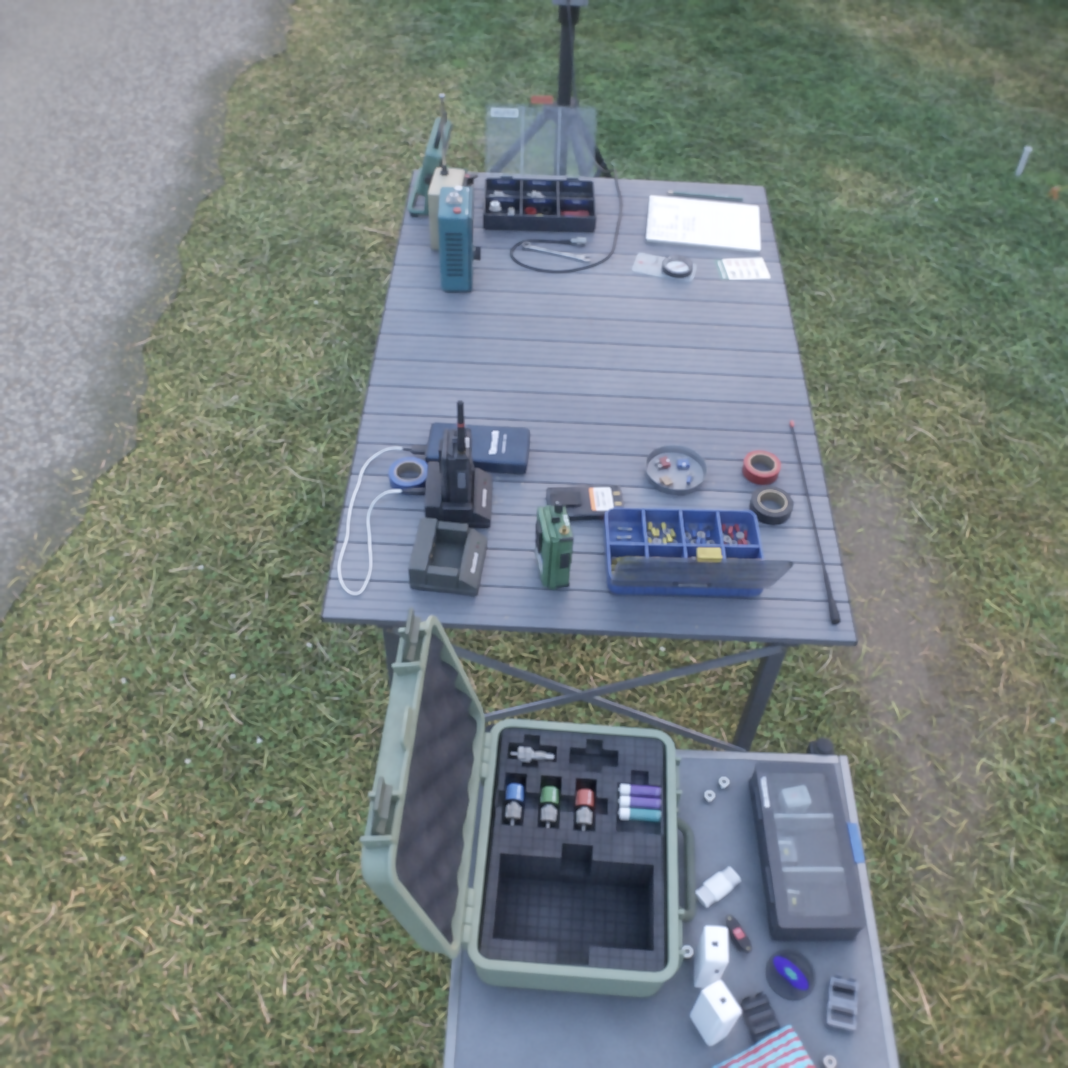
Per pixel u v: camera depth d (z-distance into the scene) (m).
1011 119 3.812
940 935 1.838
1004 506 2.511
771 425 1.631
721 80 3.918
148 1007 1.720
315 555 2.358
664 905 1.193
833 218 3.302
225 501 2.443
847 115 3.770
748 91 3.845
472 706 1.279
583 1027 1.160
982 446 2.655
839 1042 1.156
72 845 1.899
